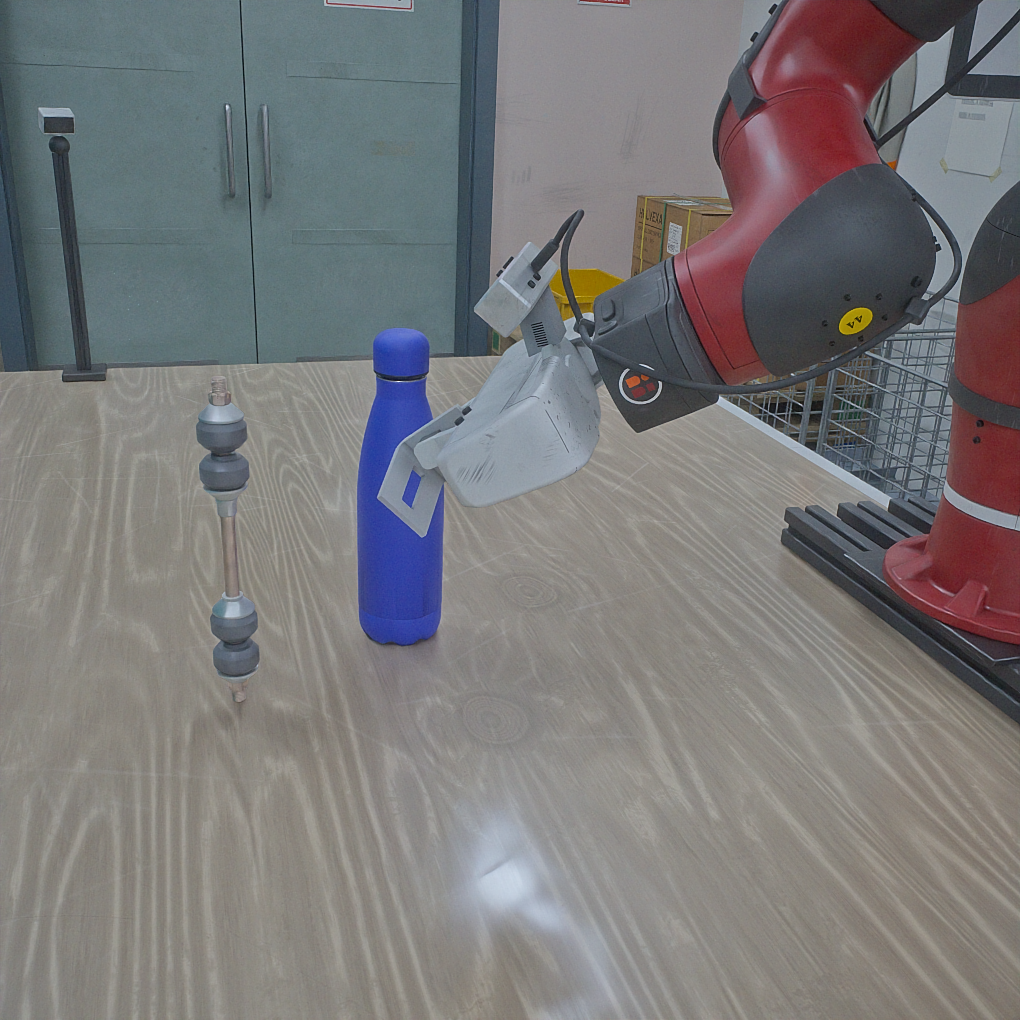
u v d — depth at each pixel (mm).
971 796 719
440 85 3657
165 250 3594
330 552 1038
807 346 560
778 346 559
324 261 3766
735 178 604
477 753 740
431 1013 533
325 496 1174
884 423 3132
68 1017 521
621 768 731
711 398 564
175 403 1471
